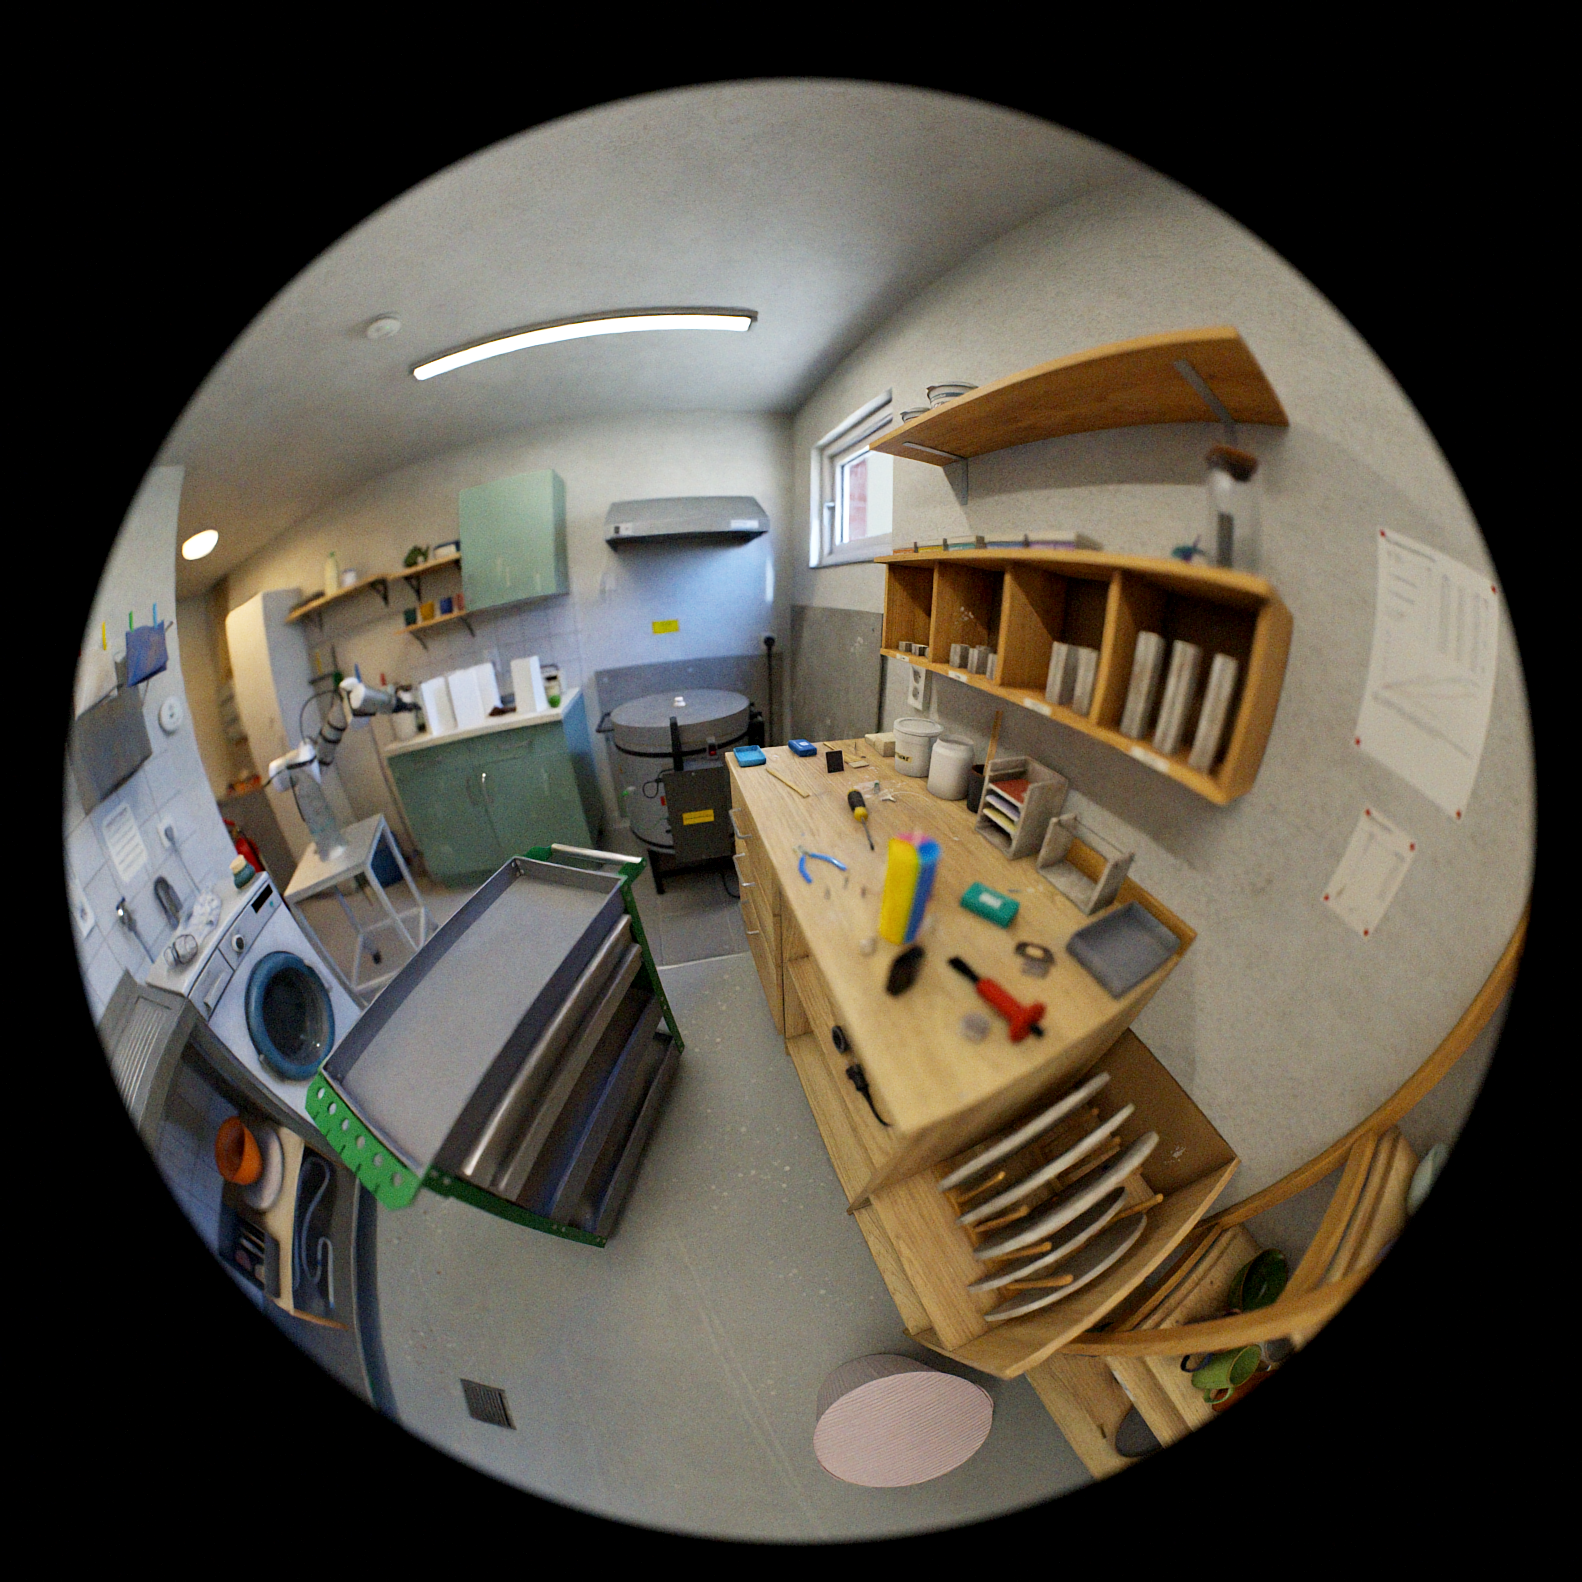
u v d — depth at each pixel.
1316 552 0.174
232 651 0.701
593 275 0.382
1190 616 0.412
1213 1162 0.318
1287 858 0.317
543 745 1.659
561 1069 0.580
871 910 0.648
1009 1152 0.464
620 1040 0.945
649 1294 0.522
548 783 1.745
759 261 0.452
